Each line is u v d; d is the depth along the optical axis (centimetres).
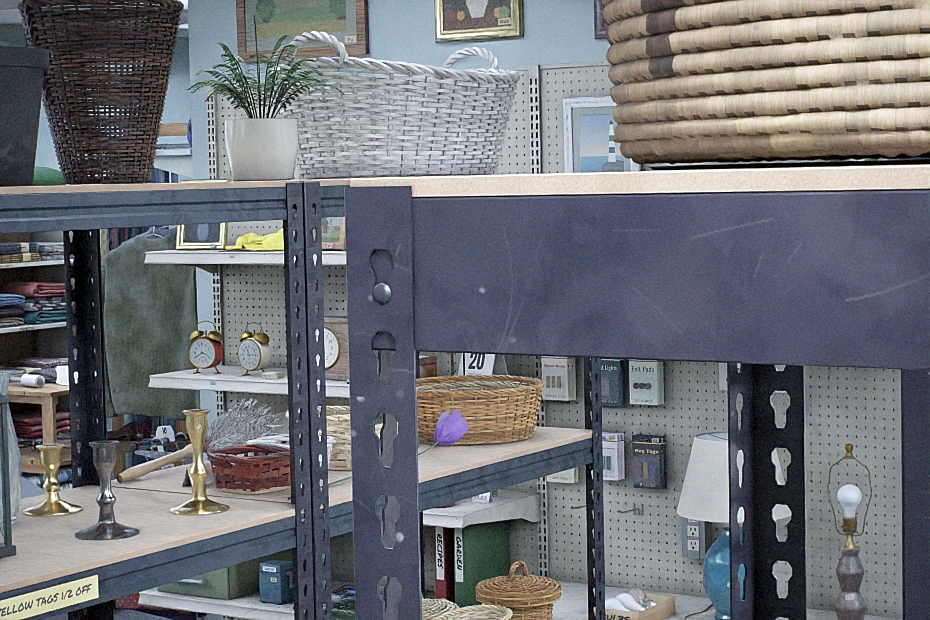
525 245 83.6
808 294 76.6
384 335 88.0
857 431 500.6
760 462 127.6
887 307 74.8
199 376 580.9
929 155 109.3
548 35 548.5
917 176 73.9
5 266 942.4
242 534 274.4
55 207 241.9
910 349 74.5
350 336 88.8
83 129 284.8
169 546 261.3
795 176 76.6
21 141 249.9
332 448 320.7
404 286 87.0
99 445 264.7
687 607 514.6
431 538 576.5
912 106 75.8
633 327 81.0
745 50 79.4
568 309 82.6
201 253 572.6
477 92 334.2
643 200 80.3
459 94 329.6
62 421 982.5
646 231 80.3
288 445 309.3
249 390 565.5
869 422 498.6
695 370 524.8
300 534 285.6
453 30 563.7
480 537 544.3
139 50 270.1
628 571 540.6
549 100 543.8
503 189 84.1
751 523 127.8
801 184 76.5
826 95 77.2
